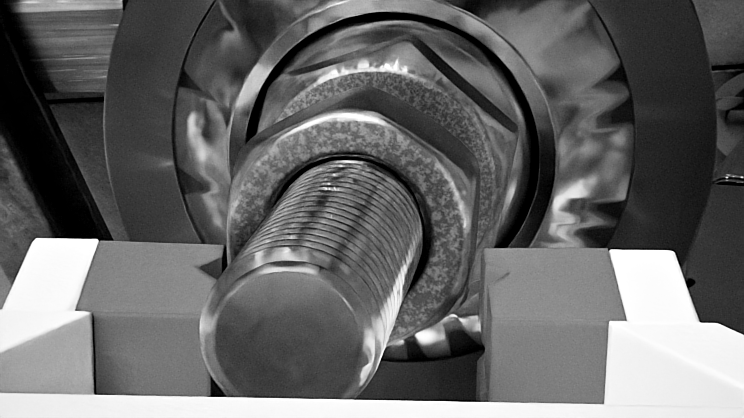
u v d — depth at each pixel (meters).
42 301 0.150
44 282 0.154
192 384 0.151
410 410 0.115
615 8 0.202
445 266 0.165
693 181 0.207
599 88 0.199
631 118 0.203
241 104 0.197
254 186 0.165
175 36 0.207
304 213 0.146
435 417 0.113
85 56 1.549
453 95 0.182
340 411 0.114
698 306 1.482
